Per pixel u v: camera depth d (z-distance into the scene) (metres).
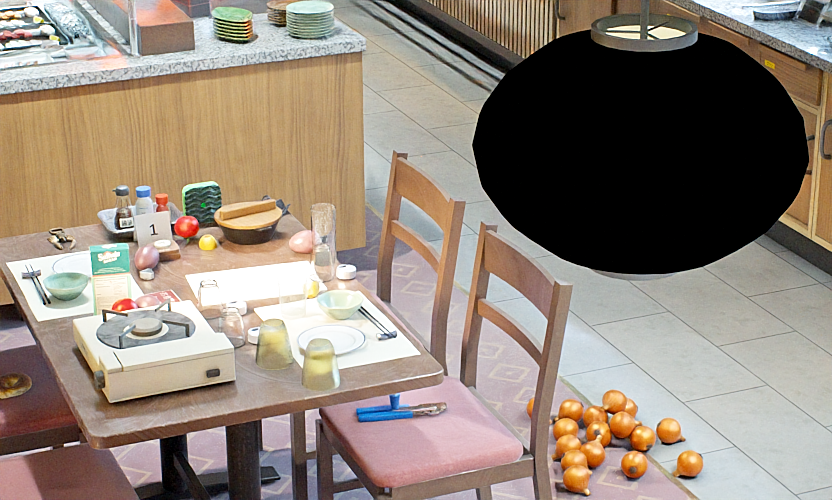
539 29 8.164
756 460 5.124
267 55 5.959
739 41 6.598
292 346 4.151
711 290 6.239
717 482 5.010
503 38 8.523
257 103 6.015
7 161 5.754
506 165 2.099
